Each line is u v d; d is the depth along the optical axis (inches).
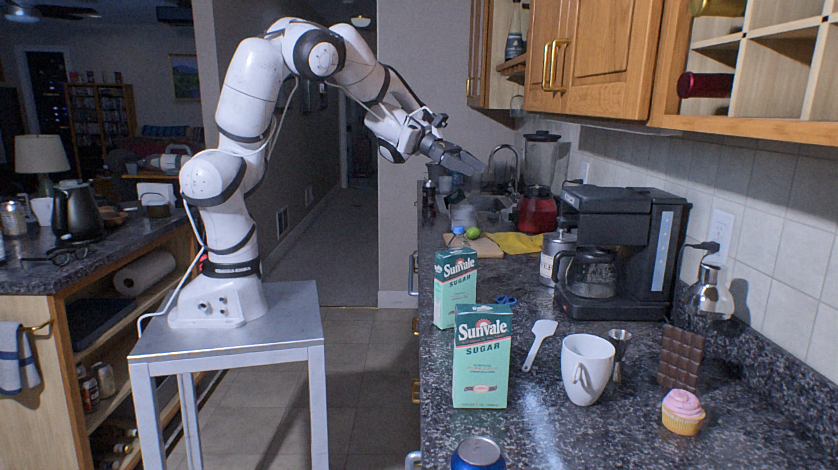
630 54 29.82
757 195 37.10
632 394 35.73
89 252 65.89
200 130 308.34
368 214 256.25
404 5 121.07
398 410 94.43
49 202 77.75
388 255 137.48
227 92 41.12
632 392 35.98
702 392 36.15
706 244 41.28
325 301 144.89
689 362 34.99
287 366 109.28
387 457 81.96
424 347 42.01
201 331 44.20
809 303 32.14
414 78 125.49
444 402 34.38
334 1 220.34
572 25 40.96
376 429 88.88
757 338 36.23
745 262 38.35
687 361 35.01
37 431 61.24
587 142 73.71
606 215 44.73
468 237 72.32
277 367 108.81
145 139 298.06
